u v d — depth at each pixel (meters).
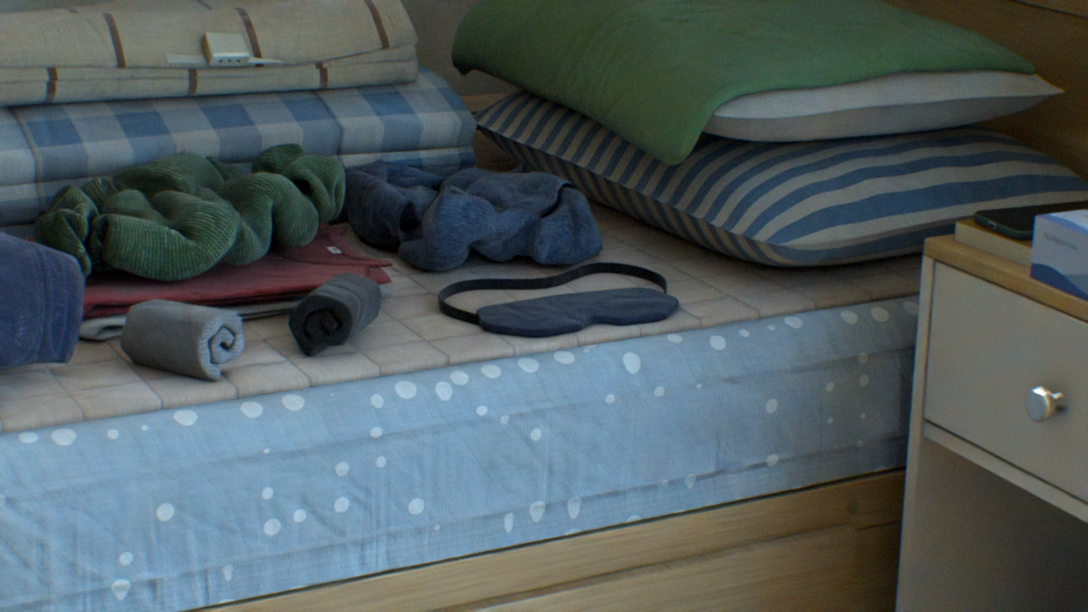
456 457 1.646
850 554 1.852
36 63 1.911
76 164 1.893
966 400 1.734
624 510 1.743
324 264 1.816
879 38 1.899
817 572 1.840
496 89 2.721
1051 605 1.937
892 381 1.838
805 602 1.843
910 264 1.930
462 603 1.691
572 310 1.749
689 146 1.809
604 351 1.707
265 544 1.589
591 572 1.744
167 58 1.962
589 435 1.701
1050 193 1.952
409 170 2.036
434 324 1.735
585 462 1.707
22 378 1.590
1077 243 1.589
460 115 2.071
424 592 1.671
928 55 1.887
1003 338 1.680
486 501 1.673
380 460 1.614
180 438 1.536
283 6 2.048
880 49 1.882
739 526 1.805
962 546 1.861
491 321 1.716
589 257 1.900
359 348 1.672
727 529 1.800
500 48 2.197
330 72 2.045
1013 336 1.668
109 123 1.941
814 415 1.807
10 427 1.502
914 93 1.871
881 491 1.871
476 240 1.861
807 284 1.863
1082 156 2.047
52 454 1.494
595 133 2.070
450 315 1.753
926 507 1.827
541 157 2.139
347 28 2.055
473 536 1.678
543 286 1.835
